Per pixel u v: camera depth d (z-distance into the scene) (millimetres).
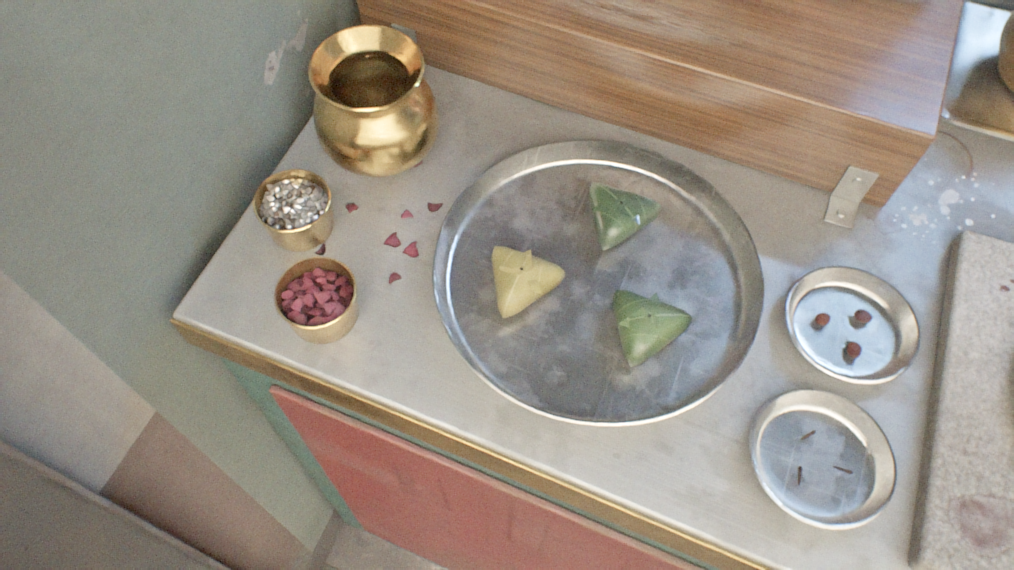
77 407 562
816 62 595
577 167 657
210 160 608
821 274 595
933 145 669
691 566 607
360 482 863
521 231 626
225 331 584
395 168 613
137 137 522
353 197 643
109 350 573
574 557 732
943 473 512
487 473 642
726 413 552
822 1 627
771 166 645
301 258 615
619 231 598
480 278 605
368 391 560
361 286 602
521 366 569
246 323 587
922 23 614
